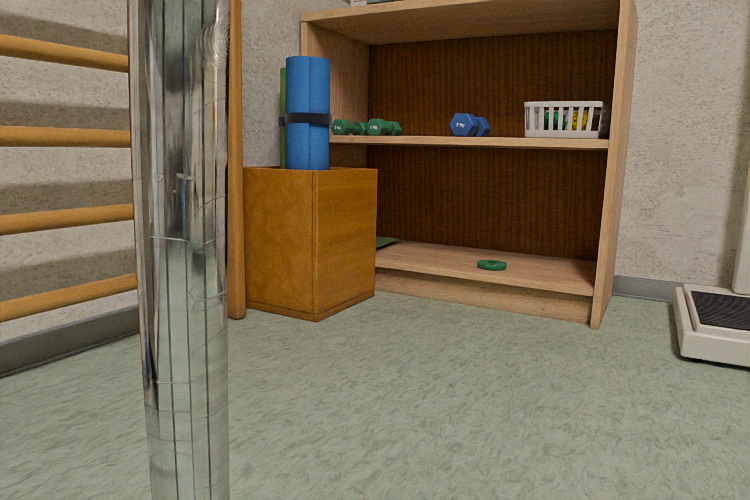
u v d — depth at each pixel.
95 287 0.958
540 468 0.691
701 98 1.411
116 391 0.876
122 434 0.743
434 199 1.812
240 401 0.859
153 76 0.106
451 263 1.507
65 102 0.966
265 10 1.415
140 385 0.903
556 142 1.248
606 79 1.500
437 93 1.749
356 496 0.627
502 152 1.677
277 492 0.629
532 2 1.254
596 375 0.996
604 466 0.696
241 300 1.267
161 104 0.107
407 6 1.360
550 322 1.316
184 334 0.122
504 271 1.420
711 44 1.379
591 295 1.263
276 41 1.470
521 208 1.676
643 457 0.717
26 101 0.903
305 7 1.565
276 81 1.491
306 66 1.210
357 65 1.786
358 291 1.431
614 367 1.036
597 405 0.873
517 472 0.682
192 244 0.118
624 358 1.084
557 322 1.317
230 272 1.252
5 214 0.895
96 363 0.987
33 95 0.912
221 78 0.113
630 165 1.525
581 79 1.532
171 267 0.118
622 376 0.993
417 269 1.474
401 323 1.282
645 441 0.760
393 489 0.642
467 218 1.766
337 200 1.287
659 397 0.904
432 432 0.780
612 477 0.671
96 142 0.925
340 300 1.353
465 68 1.691
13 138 0.797
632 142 1.513
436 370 1.007
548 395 0.909
